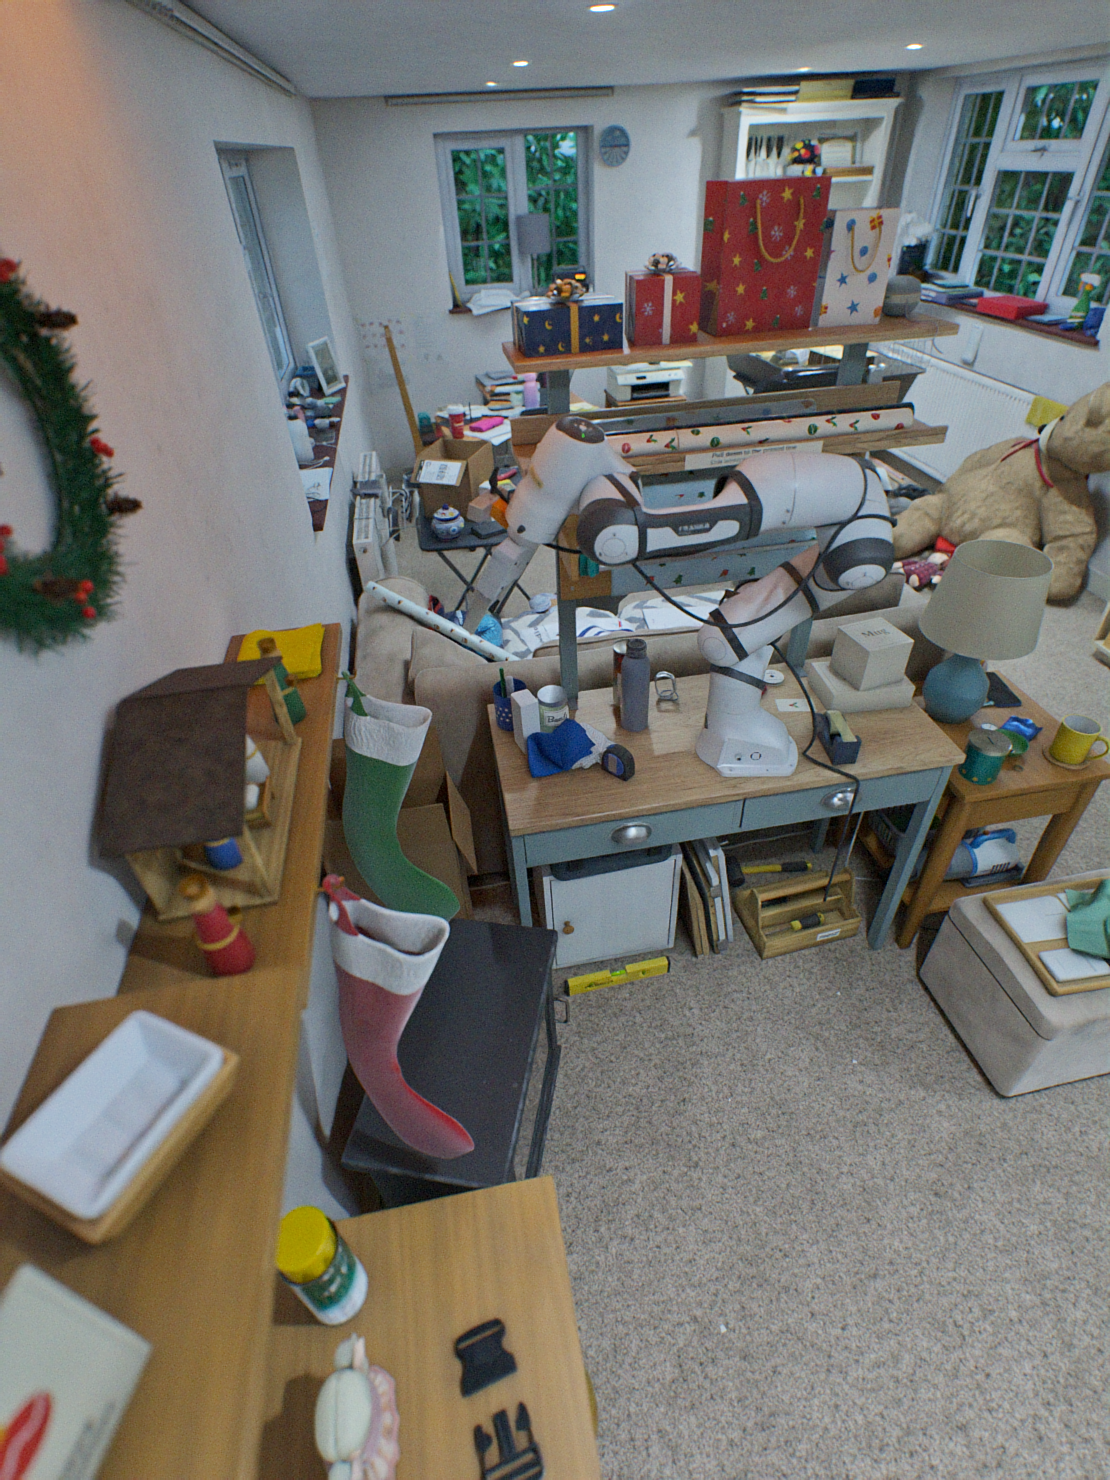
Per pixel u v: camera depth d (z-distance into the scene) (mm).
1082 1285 1473
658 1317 1462
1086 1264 1500
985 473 3688
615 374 4762
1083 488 3377
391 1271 911
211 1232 470
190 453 1154
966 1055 1847
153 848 676
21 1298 332
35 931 596
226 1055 524
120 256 986
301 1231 779
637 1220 1595
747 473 1041
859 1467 1286
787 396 1455
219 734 736
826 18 2111
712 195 1224
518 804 1550
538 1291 889
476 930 1533
